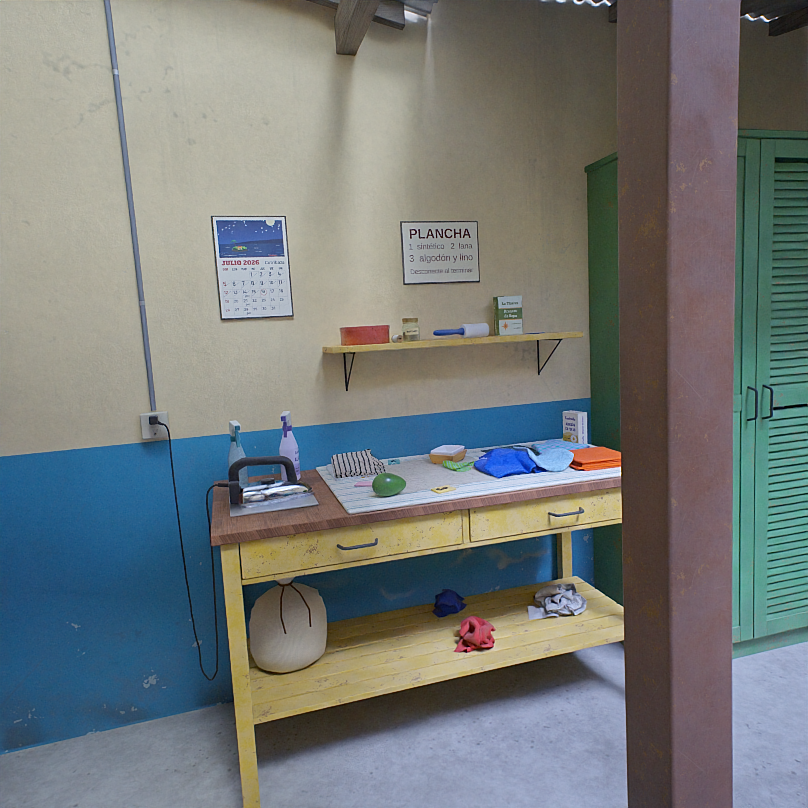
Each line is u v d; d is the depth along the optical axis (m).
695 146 0.654
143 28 1.987
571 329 2.544
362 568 2.390
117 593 2.138
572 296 2.530
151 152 2.028
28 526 2.037
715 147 0.662
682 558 0.705
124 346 2.063
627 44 0.694
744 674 2.294
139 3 1.977
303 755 1.982
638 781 0.798
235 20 2.062
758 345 2.225
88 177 1.984
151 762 1.995
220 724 2.165
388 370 2.335
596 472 1.951
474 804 1.743
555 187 2.459
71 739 2.138
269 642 1.902
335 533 1.693
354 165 2.222
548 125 2.423
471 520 1.809
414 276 2.319
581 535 2.660
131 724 2.197
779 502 2.333
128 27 1.975
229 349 2.161
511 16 2.335
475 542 1.825
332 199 2.211
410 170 2.282
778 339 2.255
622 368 0.751
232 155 2.100
